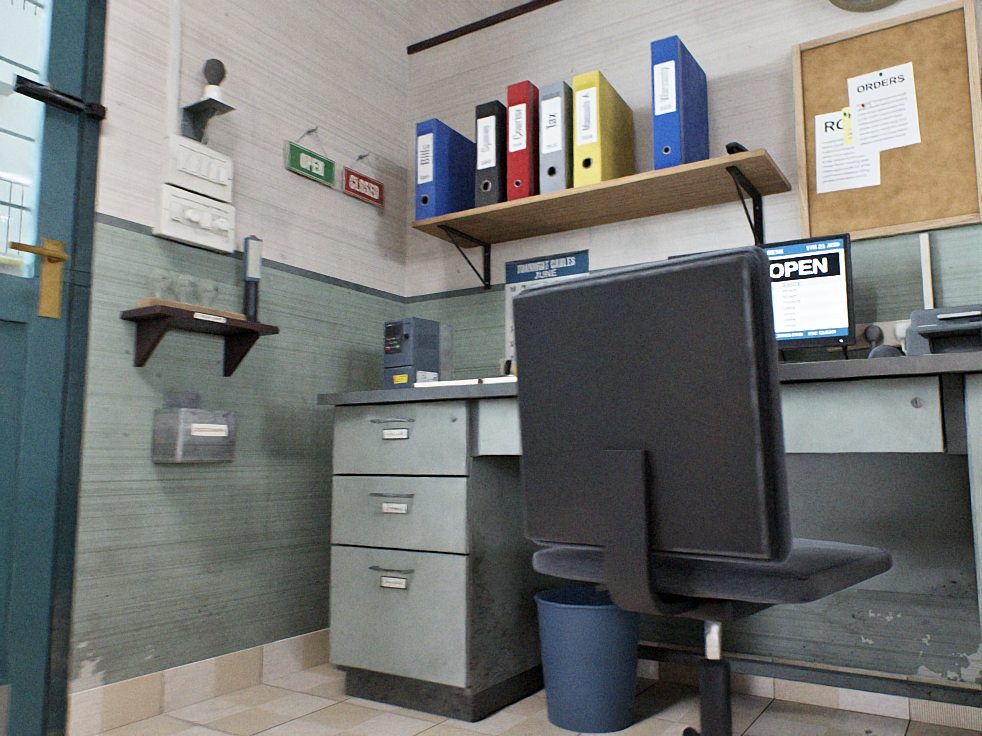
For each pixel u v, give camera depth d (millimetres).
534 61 2574
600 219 2326
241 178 2183
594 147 2088
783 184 2032
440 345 2199
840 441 1386
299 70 2402
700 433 1059
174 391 1955
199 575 1985
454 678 1777
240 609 2086
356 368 2534
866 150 1976
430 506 1860
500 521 1924
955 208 1857
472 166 2570
